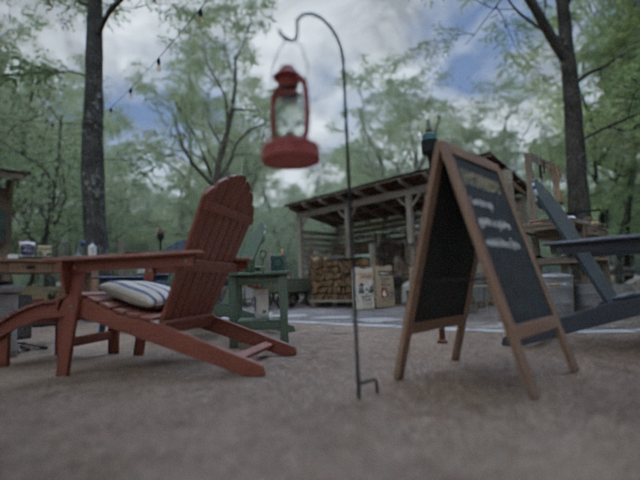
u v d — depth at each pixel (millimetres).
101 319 1899
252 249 3436
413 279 1524
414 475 790
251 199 2268
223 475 822
